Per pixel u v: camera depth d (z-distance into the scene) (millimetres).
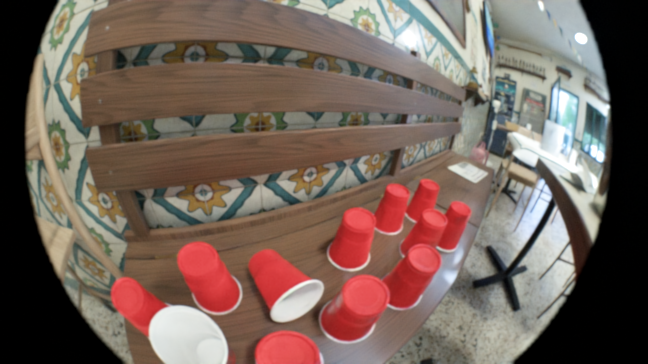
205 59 275
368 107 461
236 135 295
